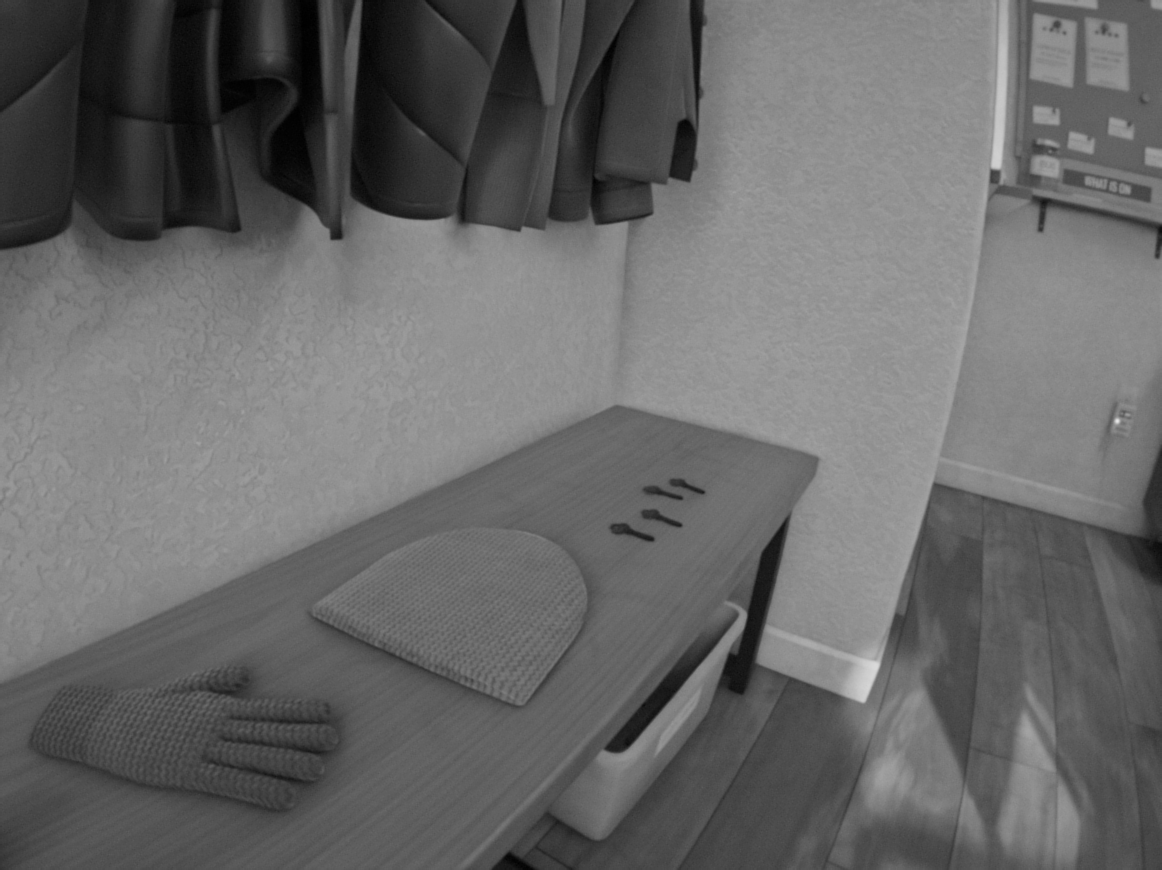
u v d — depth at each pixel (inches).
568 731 16.46
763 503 30.40
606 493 30.96
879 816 30.17
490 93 26.64
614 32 28.03
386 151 19.83
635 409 43.31
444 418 32.03
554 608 21.05
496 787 14.47
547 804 14.96
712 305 40.47
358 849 12.28
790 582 41.66
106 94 12.27
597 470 33.51
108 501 18.51
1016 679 40.02
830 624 40.47
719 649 33.77
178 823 11.96
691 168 33.91
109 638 17.79
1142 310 55.53
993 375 69.11
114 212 13.42
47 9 8.98
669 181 39.97
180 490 20.83
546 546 24.88
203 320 20.28
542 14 23.22
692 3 30.43
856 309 35.00
